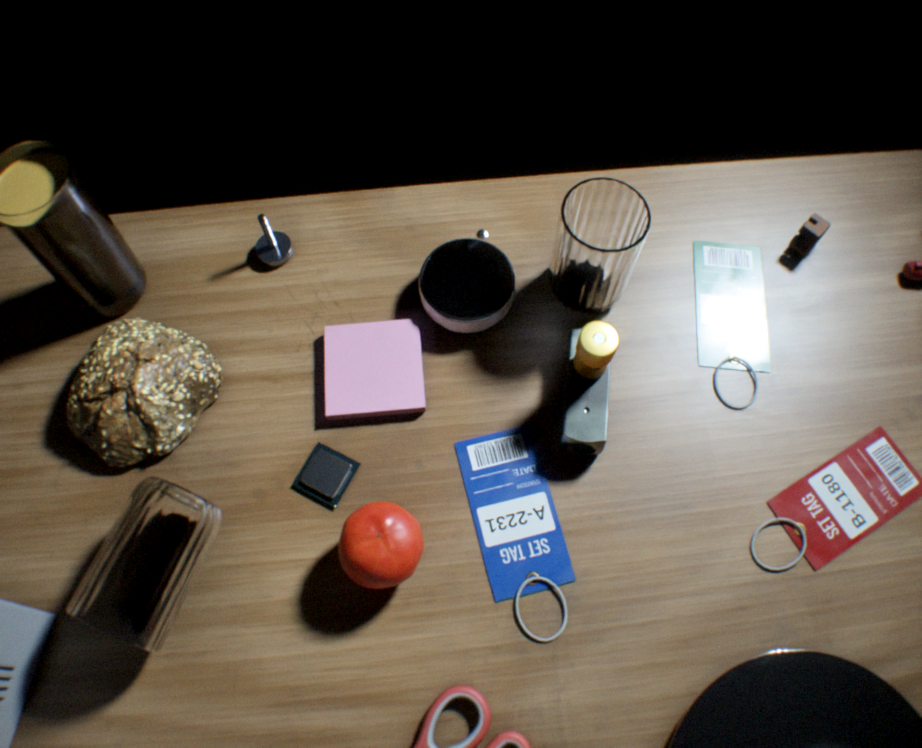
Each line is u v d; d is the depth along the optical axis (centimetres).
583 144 178.4
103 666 48.1
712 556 51.7
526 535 52.2
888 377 57.8
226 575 50.9
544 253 62.7
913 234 64.0
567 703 47.5
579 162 176.0
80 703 47.0
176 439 53.9
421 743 45.4
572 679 48.1
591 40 194.3
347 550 47.3
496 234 63.5
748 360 58.3
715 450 55.2
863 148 179.2
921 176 66.9
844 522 52.6
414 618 49.8
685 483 54.0
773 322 60.0
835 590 50.6
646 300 60.8
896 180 66.6
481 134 179.5
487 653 48.8
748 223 64.2
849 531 52.3
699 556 51.7
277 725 46.7
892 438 55.6
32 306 60.2
